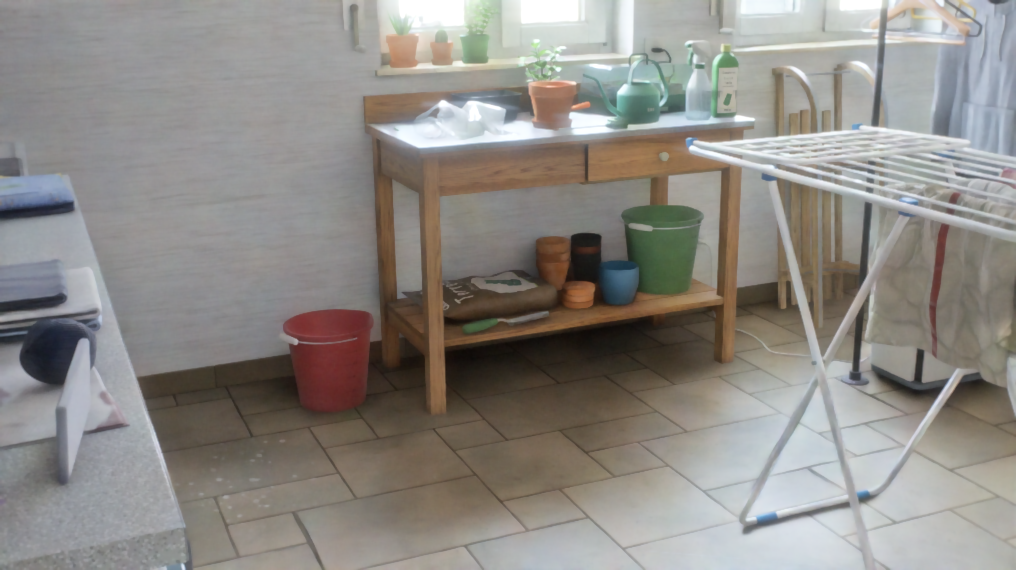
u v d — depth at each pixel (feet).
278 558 8.841
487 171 11.126
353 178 12.407
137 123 11.362
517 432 11.103
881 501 9.617
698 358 13.057
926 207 7.100
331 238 12.480
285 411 11.702
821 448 10.654
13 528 3.250
